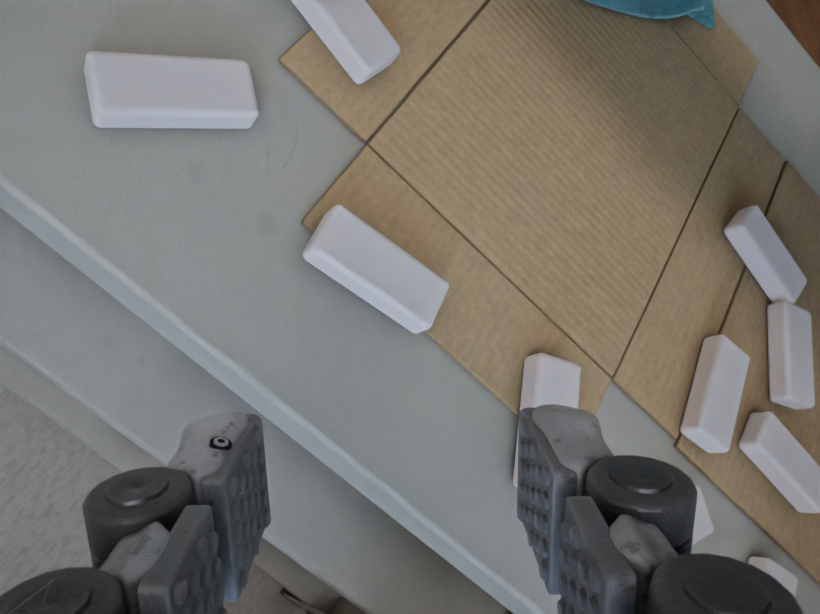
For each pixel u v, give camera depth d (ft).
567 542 0.297
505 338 0.969
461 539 0.878
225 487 0.328
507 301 0.985
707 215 1.249
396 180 0.939
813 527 1.201
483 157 1.023
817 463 1.245
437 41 1.029
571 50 1.169
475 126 1.028
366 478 0.843
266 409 0.843
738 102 1.377
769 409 1.213
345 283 0.848
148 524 0.294
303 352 0.831
